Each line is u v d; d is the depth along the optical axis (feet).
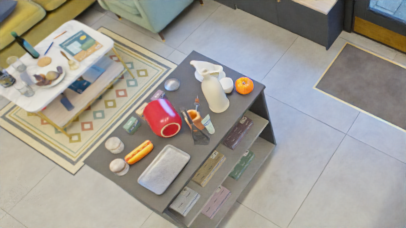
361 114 9.785
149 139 6.385
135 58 10.669
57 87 8.449
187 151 6.275
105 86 9.642
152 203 5.825
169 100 6.785
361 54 10.781
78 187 8.751
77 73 8.648
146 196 5.881
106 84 9.641
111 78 9.718
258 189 8.746
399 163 9.092
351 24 10.890
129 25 11.328
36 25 10.017
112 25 11.325
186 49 10.865
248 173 8.587
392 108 9.865
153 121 6.007
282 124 9.624
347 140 9.400
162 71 10.441
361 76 10.386
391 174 8.948
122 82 10.247
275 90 10.155
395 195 8.687
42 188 8.735
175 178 6.034
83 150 9.212
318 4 9.639
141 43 10.972
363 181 8.856
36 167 8.999
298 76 10.395
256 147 8.920
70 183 8.800
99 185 8.778
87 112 9.761
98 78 9.716
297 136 9.451
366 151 9.249
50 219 8.373
